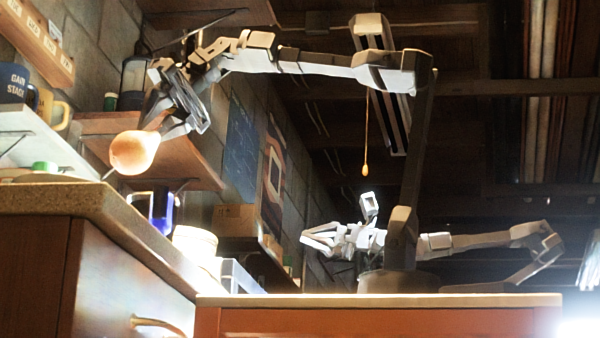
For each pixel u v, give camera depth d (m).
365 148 5.746
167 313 1.401
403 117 4.275
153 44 3.053
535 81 3.879
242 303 1.316
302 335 1.299
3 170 1.310
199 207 3.496
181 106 1.722
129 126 2.397
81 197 1.125
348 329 1.272
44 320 1.095
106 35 2.682
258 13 2.920
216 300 1.325
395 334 1.260
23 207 1.135
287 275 3.876
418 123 1.579
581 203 6.237
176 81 1.665
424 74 1.601
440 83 4.705
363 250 2.125
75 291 1.102
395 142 4.490
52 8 2.352
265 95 4.488
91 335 1.139
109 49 2.703
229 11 2.910
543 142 4.498
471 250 7.524
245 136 4.116
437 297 1.258
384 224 7.093
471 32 4.088
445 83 4.700
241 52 1.696
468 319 1.241
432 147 5.672
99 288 1.165
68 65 2.319
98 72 2.627
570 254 7.363
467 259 7.497
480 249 7.513
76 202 1.124
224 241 3.448
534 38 3.584
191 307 1.509
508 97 3.916
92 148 2.551
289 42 4.264
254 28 4.295
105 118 2.361
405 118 4.340
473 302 1.245
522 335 1.228
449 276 8.111
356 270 4.998
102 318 1.172
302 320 1.291
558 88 3.851
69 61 2.325
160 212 1.446
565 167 4.771
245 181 4.107
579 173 4.843
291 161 5.019
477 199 6.381
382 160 5.911
